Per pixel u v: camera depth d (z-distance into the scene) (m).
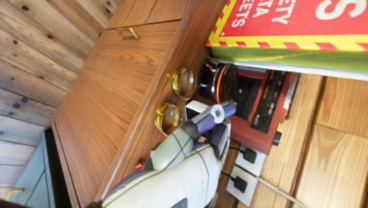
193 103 0.341
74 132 0.408
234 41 0.302
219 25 0.351
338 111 0.433
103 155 0.287
